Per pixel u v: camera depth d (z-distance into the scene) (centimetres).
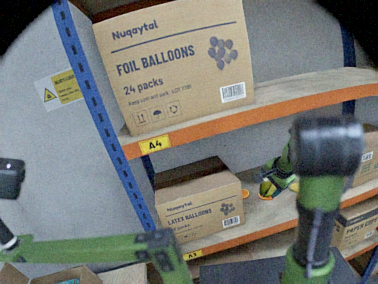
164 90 48.1
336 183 21.3
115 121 87.1
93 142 89.9
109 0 57.4
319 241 25.6
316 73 81.9
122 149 48.6
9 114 76.9
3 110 75.4
